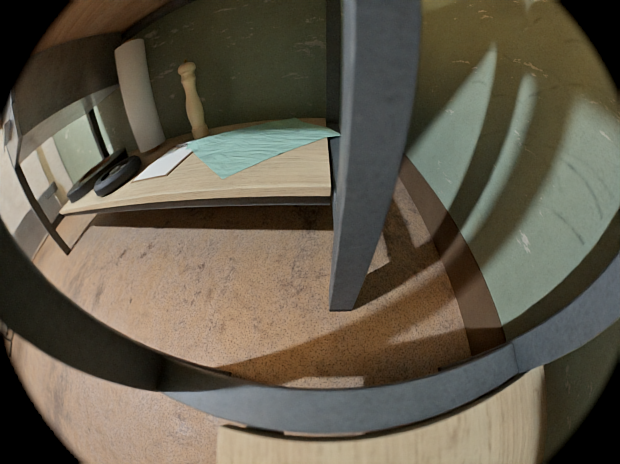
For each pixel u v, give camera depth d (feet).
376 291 1.224
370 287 1.249
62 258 1.210
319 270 1.361
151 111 1.451
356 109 0.347
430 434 0.218
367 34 0.229
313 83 1.927
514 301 0.583
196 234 1.629
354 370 0.862
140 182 1.168
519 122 0.495
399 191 2.075
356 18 0.206
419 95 1.511
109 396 0.414
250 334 1.018
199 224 1.728
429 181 1.593
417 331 0.991
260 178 1.032
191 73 1.312
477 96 0.755
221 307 1.136
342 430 0.287
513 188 0.639
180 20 1.035
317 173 1.053
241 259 1.432
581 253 0.209
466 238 1.082
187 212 1.875
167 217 1.827
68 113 0.615
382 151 0.412
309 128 1.713
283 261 1.421
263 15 1.242
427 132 1.515
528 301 0.485
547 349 0.185
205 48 1.454
